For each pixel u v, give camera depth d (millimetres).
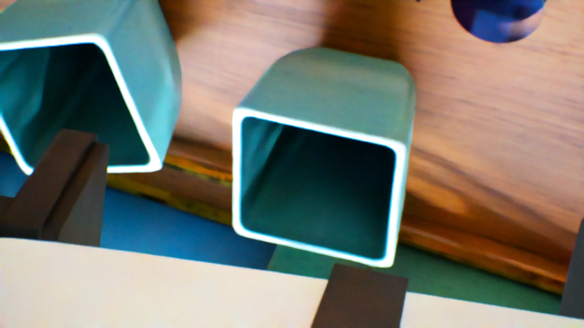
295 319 113
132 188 800
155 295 114
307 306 116
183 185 794
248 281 120
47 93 725
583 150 699
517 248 761
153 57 681
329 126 624
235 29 718
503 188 734
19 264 117
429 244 756
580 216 730
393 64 686
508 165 722
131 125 712
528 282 748
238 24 715
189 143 786
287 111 633
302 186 711
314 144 728
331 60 678
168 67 699
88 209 178
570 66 667
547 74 674
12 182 799
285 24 705
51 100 728
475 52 679
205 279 119
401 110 639
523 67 676
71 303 111
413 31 682
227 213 796
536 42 664
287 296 118
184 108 768
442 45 683
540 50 666
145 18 676
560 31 655
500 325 119
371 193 708
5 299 110
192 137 782
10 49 695
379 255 675
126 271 118
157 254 773
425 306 120
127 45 652
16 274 115
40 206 160
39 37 647
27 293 112
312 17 696
